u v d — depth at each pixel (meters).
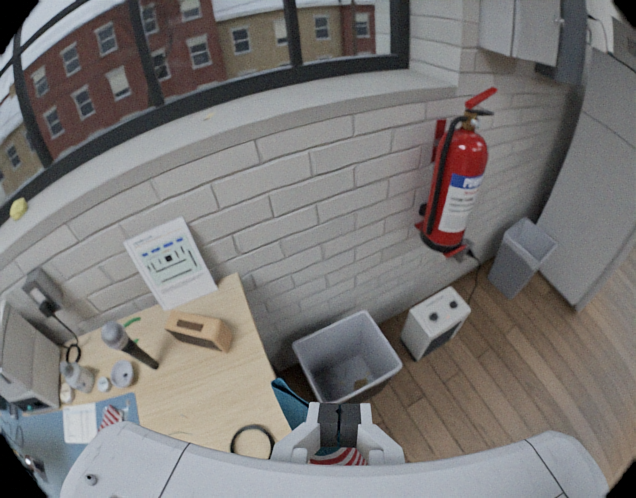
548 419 0.881
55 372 0.436
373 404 1.118
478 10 0.474
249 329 0.571
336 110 0.543
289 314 0.966
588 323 1.175
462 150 0.604
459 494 0.055
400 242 0.985
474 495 0.053
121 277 0.550
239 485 0.063
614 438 0.591
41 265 0.404
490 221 1.268
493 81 0.663
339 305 1.083
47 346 0.447
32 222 0.357
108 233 0.470
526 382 1.054
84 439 0.348
